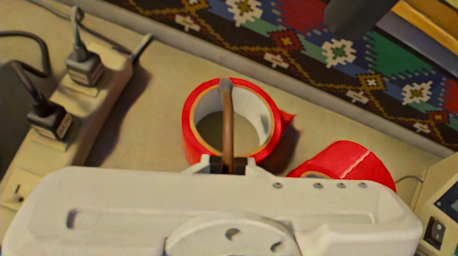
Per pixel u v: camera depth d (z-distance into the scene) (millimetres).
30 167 121
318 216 142
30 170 120
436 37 277
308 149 347
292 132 340
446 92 373
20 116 134
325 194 159
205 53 290
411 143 481
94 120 171
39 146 129
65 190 77
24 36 142
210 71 292
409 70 338
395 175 425
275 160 312
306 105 369
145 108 228
